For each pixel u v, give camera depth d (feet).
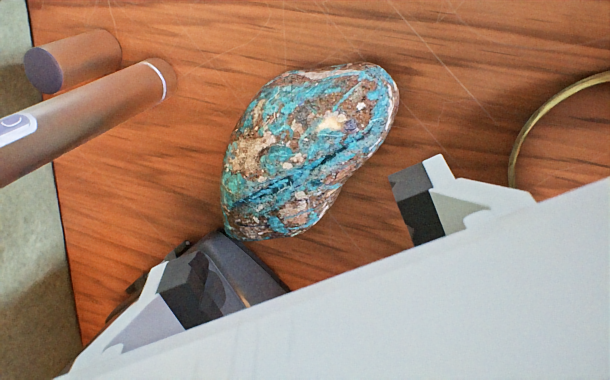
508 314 0.242
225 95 0.703
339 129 0.577
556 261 0.255
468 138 0.620
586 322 0.222
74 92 0.578
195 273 0.474
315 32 0.626
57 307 0.966
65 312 0.991
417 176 0.435
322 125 0.580
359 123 0.573
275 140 0.601
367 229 0.719
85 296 0.986
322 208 0.642
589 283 0.237
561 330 0.224
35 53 0.630
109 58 0.705
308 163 0.605
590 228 0.263
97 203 0.870
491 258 0.275
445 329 0.250
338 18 0.610
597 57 0.540
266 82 0.630
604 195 0.278
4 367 0.875
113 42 0.713
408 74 0.611
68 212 0.903
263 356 0.288
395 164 0.665
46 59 0.628
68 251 0.950
